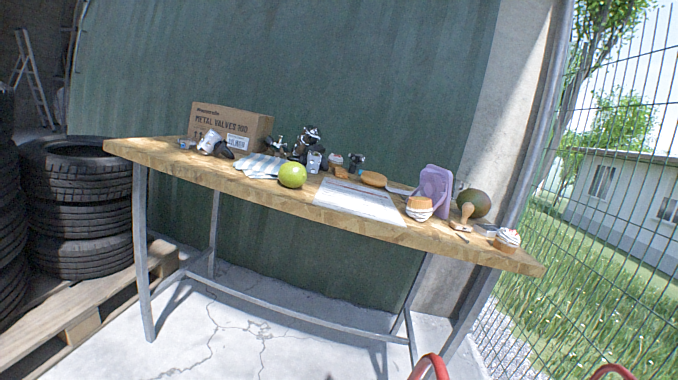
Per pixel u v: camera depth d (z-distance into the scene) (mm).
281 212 1311
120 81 1256
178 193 1358
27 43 1942
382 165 1212
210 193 1332
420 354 1110
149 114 1290
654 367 1042
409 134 1163
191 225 1406
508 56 1098
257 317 1109
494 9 978
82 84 1303
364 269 1333
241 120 810
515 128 1172
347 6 1069
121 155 551
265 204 530
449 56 1062
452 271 1372
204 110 801
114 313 789
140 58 1222
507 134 1184
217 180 532
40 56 2399
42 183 597
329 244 1327
